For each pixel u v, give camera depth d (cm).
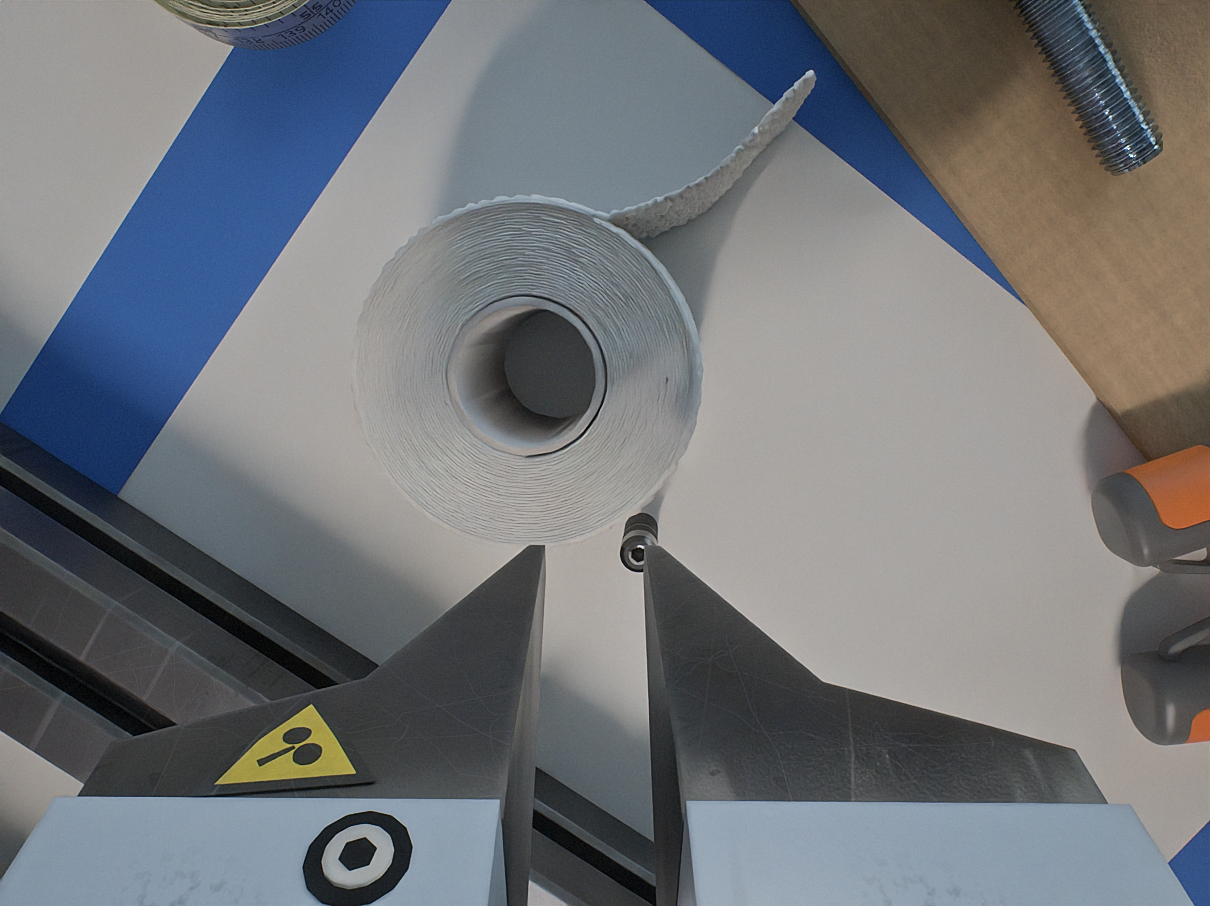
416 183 20.2
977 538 20.4
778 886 6.6
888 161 19.4
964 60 18.6
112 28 20.2
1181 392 19.2
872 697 9.0
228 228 20.7
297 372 21.1
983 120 18.7
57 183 20.8
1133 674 19.5
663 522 20.9
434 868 6.7
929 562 20.6
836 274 19.8
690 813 7.2
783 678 9.4
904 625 20.9
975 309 19.7
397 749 8.1
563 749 22.0
